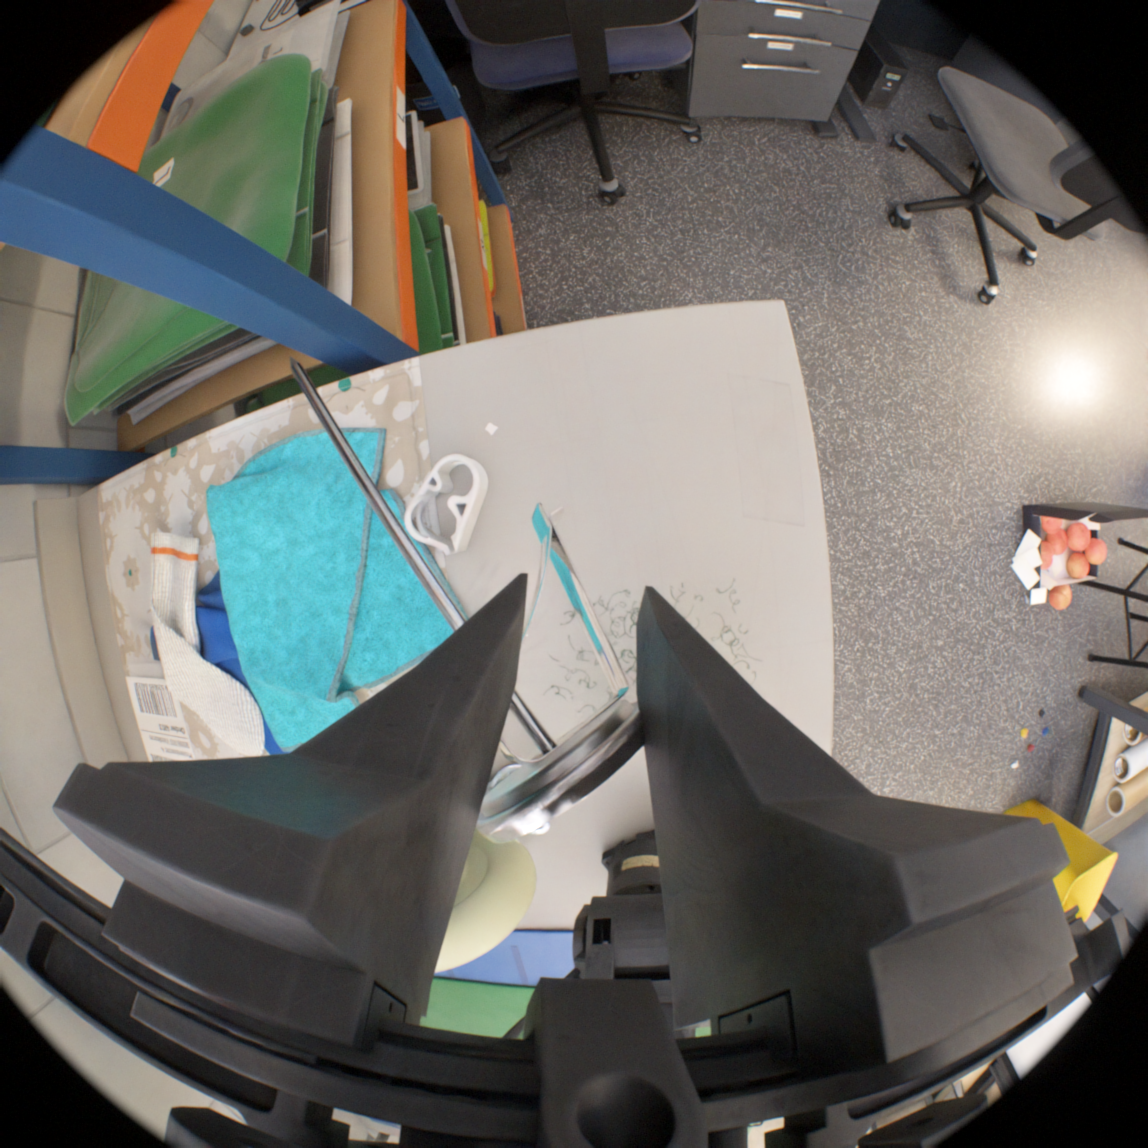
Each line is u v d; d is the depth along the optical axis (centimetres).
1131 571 91.8
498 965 37.0
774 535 29.9
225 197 29.2
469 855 26.7
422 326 63.0
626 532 31.4
